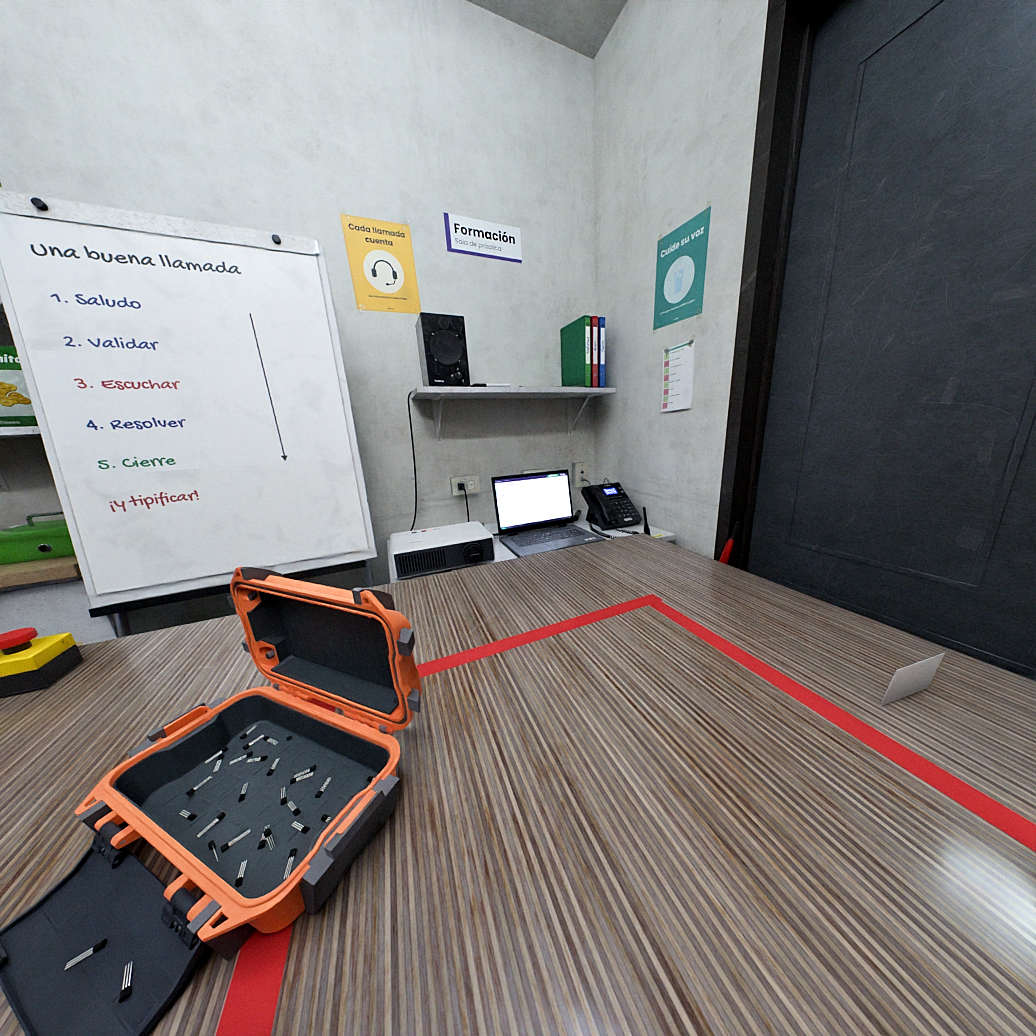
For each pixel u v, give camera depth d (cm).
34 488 95.9
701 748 35.4
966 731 35.9
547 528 143.4
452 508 147.8
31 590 77.3
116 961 22.3
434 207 121.0
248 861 27.1
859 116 75.2
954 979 20.3
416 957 22.2
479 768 34.4
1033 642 64.9
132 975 21.6
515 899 24.7
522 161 129.6
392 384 127.7
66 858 28.5
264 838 28.6
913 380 73.9
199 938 21.8
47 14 80.4
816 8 76.7
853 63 74.8
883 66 71.0
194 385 81.5
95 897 25.3
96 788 29.7
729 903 24.0
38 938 23.7
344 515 96.5
